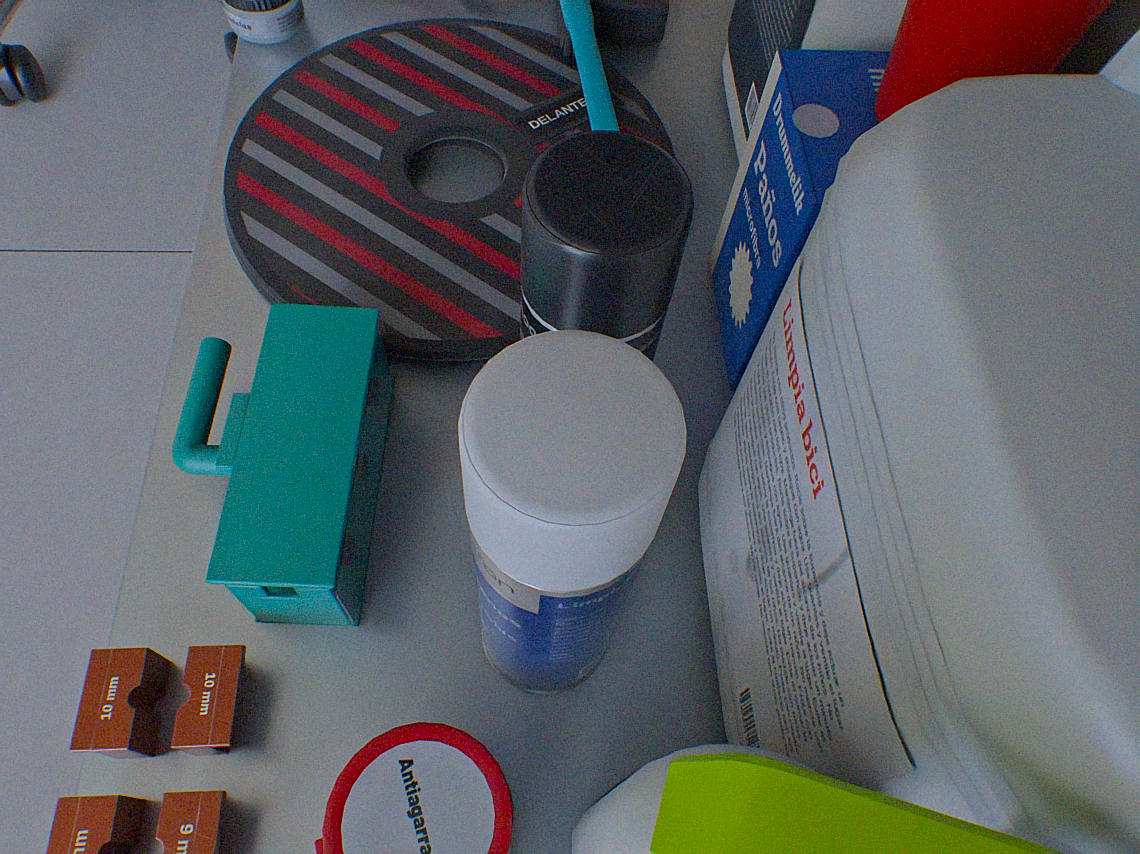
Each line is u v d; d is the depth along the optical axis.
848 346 0.243
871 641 0.233
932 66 0.335
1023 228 0.216
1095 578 0.173
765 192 0.425
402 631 0.421
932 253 0.216
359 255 0.504
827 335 0.259
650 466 0.223
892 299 0.225
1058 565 0.174
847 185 0.256
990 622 0.184
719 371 0.506
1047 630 0.172
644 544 0.253
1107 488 0.181
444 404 0.484
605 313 0.318
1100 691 0.164
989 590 0.184
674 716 0.409
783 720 0.307
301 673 0.408
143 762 0.385
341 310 0.430
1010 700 0.179
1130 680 0.164
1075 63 0.504
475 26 0.611
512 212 0.527
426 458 0.467
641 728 0.405
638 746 0.401
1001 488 0.185
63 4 0.981
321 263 0.500
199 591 0.424
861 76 0.400
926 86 0.343
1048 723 0.172
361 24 0.636
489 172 0.572
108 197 0.848
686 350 0.512
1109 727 0.163
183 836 0.346
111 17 0.975
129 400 0.741
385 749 0.339
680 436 0.228
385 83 0.576
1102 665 0.165
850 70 0.401
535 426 0.226
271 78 0.602
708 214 0.565
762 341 0.337
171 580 0.426
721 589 0.392
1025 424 0.190
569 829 0.383
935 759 0.209
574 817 0.385
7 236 0.817
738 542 0.362
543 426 0.226
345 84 0.574
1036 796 0.177
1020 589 0.178
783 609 0.304
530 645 0.329
